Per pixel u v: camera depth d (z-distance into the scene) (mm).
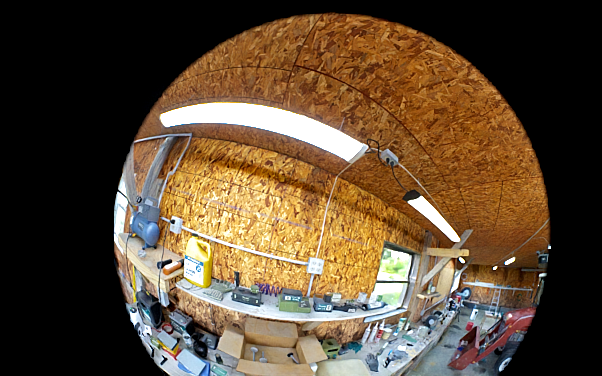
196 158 490
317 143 425
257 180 757
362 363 701
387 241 1277
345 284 1051
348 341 1070
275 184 816
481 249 1525
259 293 607
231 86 174
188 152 428
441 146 386
